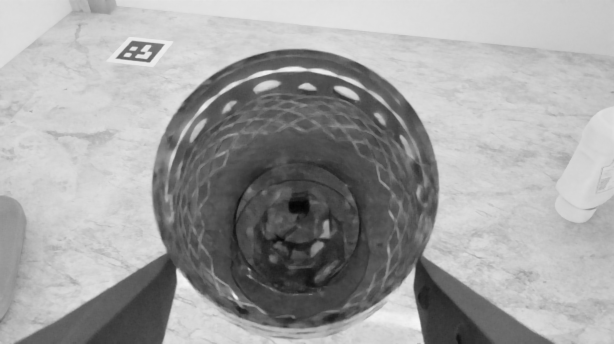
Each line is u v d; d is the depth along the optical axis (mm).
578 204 520
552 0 782
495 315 93
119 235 537
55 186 592
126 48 837
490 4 807
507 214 562
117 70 786
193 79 767
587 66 801
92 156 633
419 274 120
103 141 655
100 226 546
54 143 651
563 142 658
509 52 833
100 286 489
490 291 487
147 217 556
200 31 884
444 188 593
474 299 99
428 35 868
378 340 448
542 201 577
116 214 559
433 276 110
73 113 700
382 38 867
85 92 739
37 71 782
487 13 818
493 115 701
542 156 636
